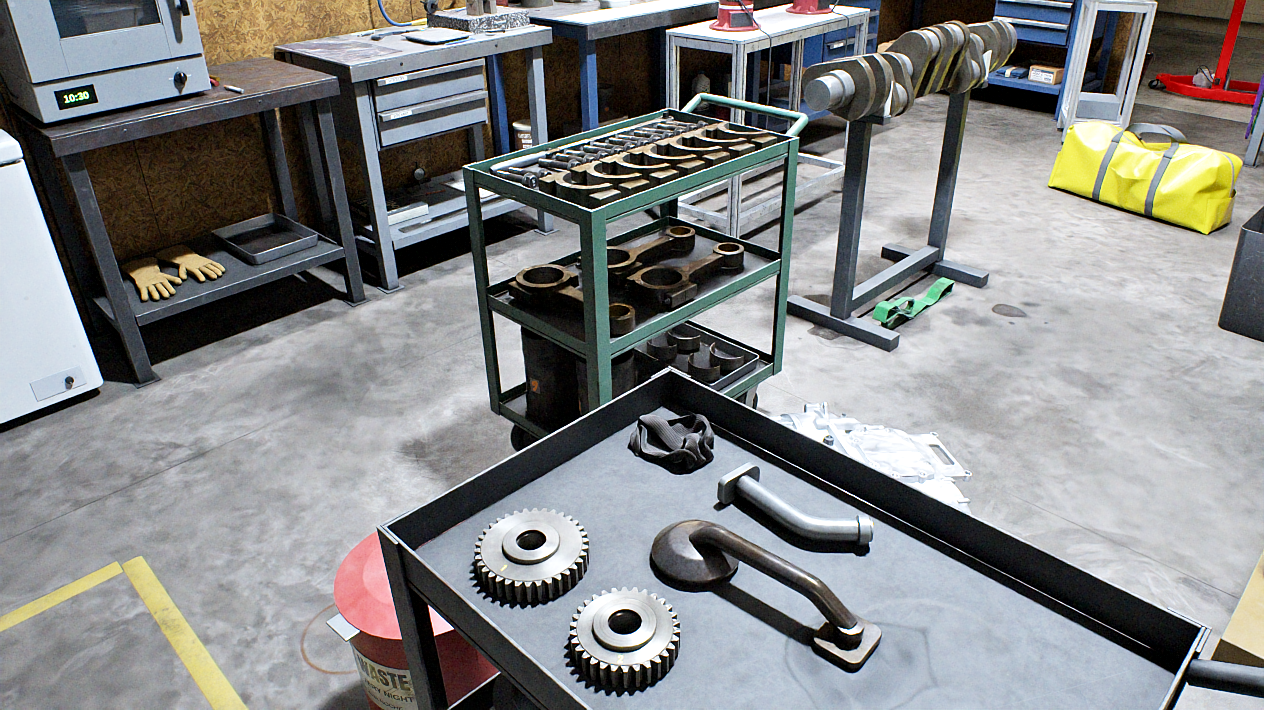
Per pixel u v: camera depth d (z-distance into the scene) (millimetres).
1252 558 1992
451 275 3490
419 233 3369
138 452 2470
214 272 2942
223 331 3115
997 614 833
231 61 3175
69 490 2319
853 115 2517
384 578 1467
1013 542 859
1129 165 3864
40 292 2497
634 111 4759
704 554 880
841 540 915
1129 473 2286
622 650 777
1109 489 2231
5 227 2374
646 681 773
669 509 983
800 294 3269
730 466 1050
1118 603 797
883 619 833
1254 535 2059
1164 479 2259
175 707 1704
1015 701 745
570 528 923
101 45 2427
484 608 858
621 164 1936
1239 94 5621
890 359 2838
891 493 952
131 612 1928
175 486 2329
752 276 2226
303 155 3506
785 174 2223
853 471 981
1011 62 5900
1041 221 3873
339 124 3275
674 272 2191
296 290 3403
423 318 3165
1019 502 2198
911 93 2645
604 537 945
